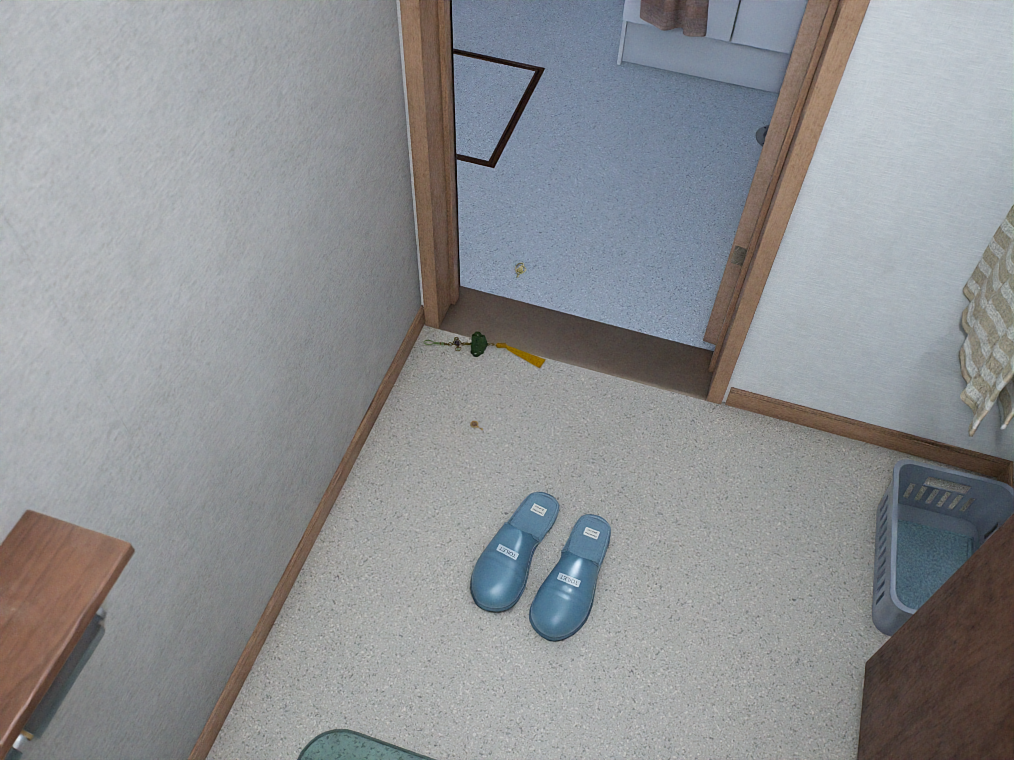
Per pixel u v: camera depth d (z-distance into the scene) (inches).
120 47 32.43
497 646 62.15
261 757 57.42
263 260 47.42
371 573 65.13
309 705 59.44
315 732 58.43
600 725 59.17
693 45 99.47
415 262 72.91
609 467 71.01
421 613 63.43
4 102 28.00
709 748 58.48
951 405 67.15
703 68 101.23
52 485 35.34
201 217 40.56
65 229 32.18
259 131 43.48
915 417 69.36
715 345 78.74
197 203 39.94
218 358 45.54
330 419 63.55
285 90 44.87
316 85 47.95
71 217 32.32
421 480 69.86
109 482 39.09
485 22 107.67
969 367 46.03
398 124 61.08
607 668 61.44
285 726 58.60
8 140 28.56
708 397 74.68
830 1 49.91
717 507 69.13
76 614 31.72
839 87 50.57
